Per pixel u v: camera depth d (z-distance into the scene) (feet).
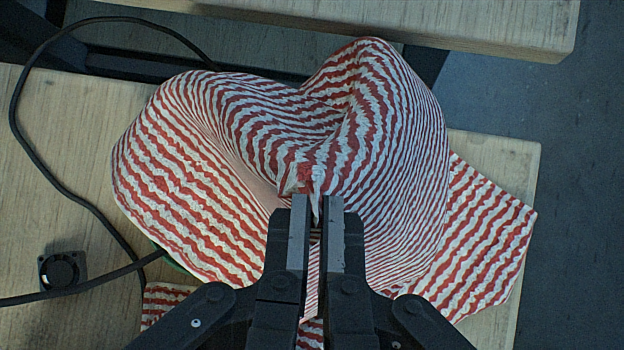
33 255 1.673
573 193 4.308
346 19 1.492
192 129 1.282
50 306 1.661
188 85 1.216
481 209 1.565
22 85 1.686
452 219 1.554
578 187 4.308
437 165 1.381
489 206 1.567
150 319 1.617
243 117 0.989
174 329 0.628
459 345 0.633
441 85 4.418
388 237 1.150
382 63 1.260
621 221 4.274
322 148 0.885
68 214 1.674
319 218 0.764
